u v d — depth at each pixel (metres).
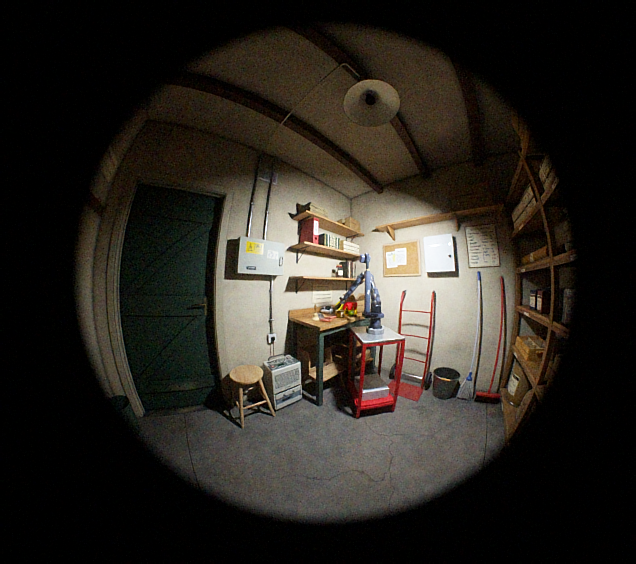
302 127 1.074
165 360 0.839
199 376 1.022
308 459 0.646
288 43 0.354
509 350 0.861
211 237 1.211
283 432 0.882
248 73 0.536
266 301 1.479
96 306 0.418
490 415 0.625
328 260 2.109
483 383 0.988
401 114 0.910
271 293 1.497
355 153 1.497
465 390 0.990
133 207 0.684
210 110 0.763
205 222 1.155
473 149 0.977
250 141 1.252
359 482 0.449
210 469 0.381
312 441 0.815
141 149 0.581
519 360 0.610
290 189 1.712
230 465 0.473
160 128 0.647
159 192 0.845
